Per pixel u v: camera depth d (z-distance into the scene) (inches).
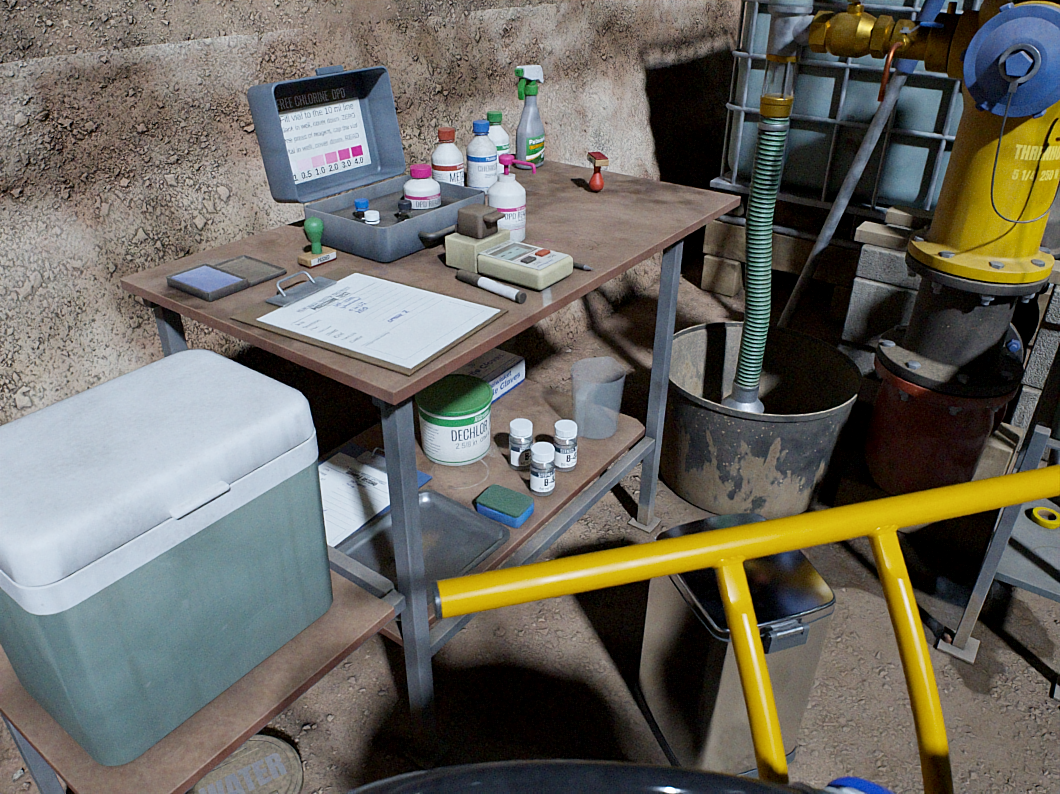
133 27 68.06
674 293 64.21
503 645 62.94
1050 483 22.76
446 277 49.77
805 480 74.58
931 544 73.85
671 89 142.47
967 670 61.01
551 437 69.47
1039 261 60.62
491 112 66.69
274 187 54.92
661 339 66.15
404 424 40.97
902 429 69.39
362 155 61.37
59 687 33.46
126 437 35.25
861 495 75.96
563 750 54.84
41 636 31.38
